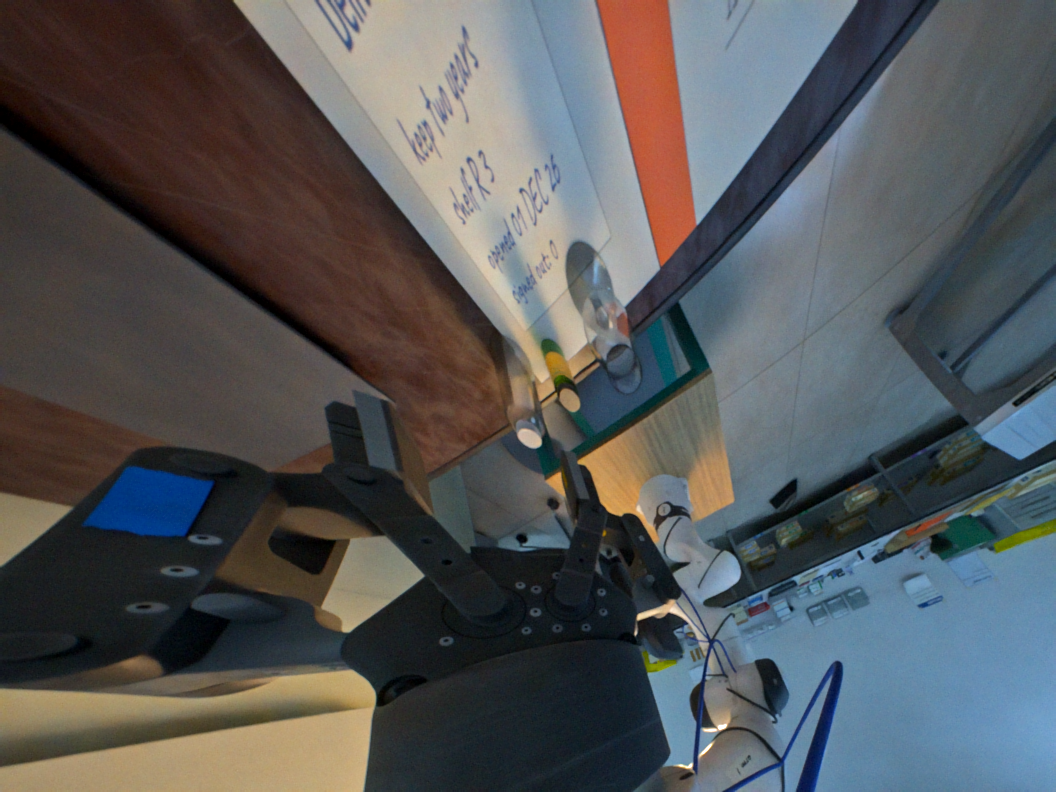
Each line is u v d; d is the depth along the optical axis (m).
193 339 0.353
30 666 0.061
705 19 0.315
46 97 0.296
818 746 0.086
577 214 0.349
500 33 0.291
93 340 0.352
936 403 1.993
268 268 0.344
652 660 2.451
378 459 0.096
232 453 0.430
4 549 0.480
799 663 2.651
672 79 0.323
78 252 0.318
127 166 0.311
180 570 0.069
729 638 0.589
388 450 0.099
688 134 0.343
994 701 2.209
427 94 0.298
